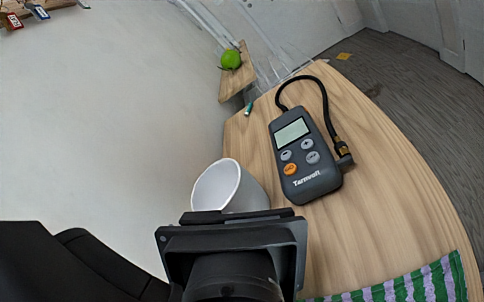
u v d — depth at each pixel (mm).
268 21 1782
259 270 88
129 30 393
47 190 137
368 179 183
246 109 459
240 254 98
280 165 237
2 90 112
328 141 255
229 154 410
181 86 470
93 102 234
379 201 160
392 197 151
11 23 104
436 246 90
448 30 538
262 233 113
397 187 152
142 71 366
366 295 110
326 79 337
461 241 70
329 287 142
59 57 201
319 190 199
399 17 1040
